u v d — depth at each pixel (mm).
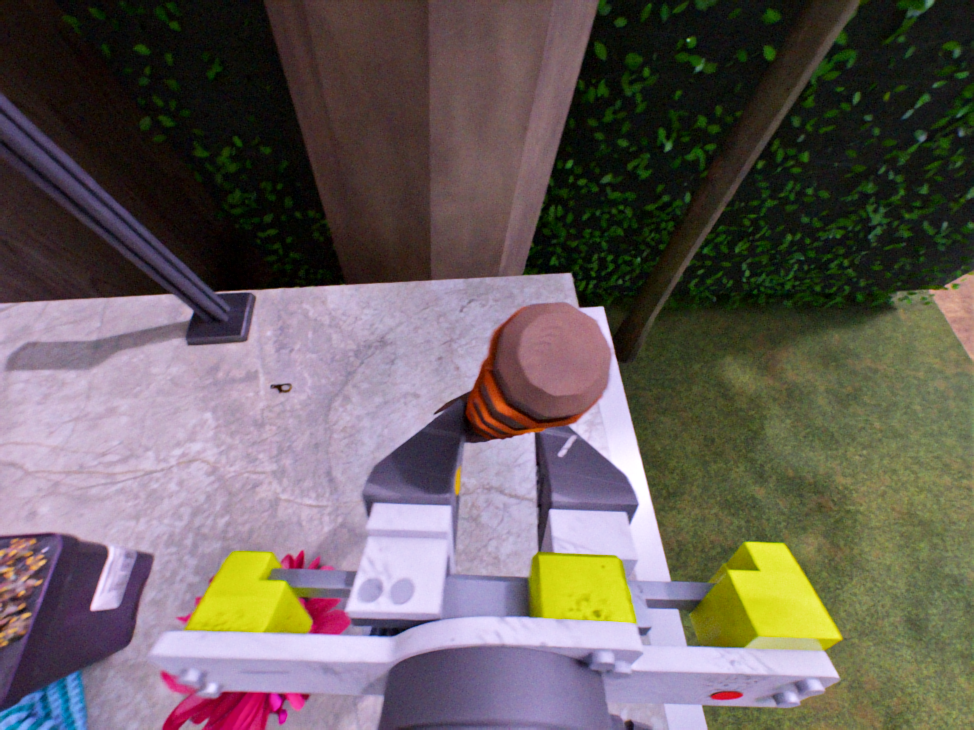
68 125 767
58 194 260
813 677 89
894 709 966
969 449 1263
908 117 785
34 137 237
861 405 1316
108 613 278
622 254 1141
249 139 765
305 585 109
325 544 333
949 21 637
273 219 958
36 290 704
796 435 1265
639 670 87
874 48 671
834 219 1049
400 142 420
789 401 1315
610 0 597
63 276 753
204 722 281
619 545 103
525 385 65
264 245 1044
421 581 97
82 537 329
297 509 344
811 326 1449
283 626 106
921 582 1090
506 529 343
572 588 88
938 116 790
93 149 816
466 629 81
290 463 361
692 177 903
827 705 966
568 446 133
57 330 412
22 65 691
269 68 649
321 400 389
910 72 707
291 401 387
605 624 82
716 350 1390
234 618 99
